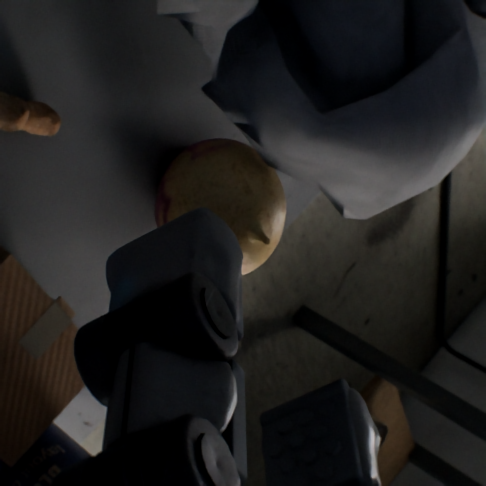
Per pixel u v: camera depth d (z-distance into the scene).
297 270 2.237
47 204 0.619
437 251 2.671
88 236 0.655
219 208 0.640
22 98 0.573
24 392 0.591
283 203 0.678
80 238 0.650
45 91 0.583
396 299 2.619
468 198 2.673
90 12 0.582
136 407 0.121
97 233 0.659
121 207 0.665
